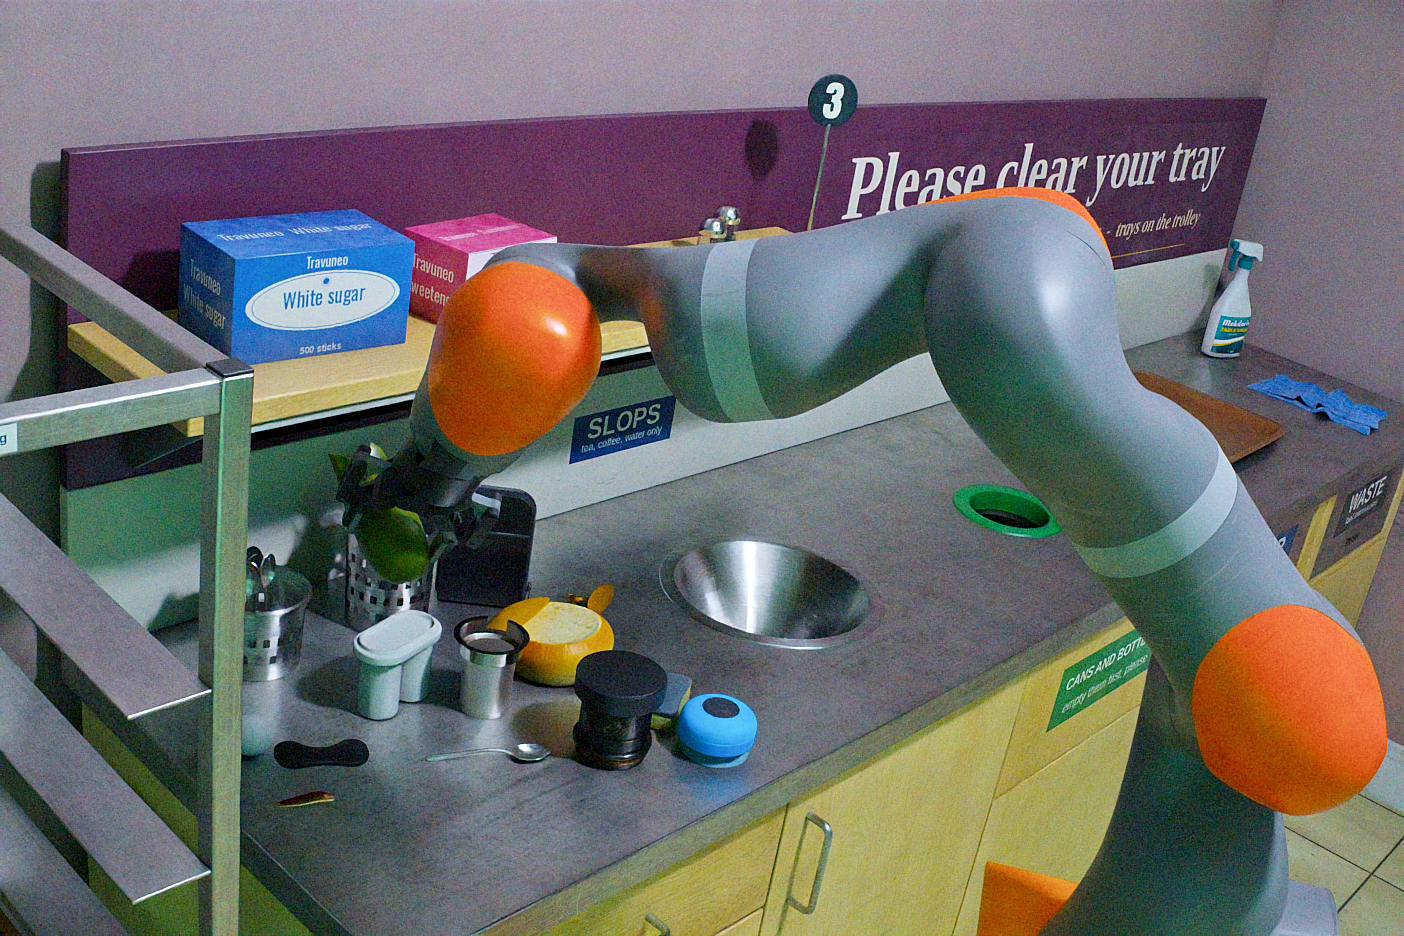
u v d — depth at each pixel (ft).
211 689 3.550
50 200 4.818
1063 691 7.380
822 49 7.440
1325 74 11.085
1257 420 9.905
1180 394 10.202
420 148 5.698
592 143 6.349
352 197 5.553
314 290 4.874
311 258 4.819
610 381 7.006
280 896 4.602
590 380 3.915
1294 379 11.099
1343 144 11.103
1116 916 4.329
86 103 4.782
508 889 4.662
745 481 7.777
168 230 5.033
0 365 4.903
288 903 4.575
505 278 3.821
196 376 3.226
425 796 5.013
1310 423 10.210
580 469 7.084
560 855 4.858
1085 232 3.522
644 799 5.209
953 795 6.872
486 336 3.736
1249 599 3.751
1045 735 7.433
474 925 4.486
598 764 5.324
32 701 4.247
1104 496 3.576
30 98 4.632
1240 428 9.812
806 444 8.359
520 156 6.084
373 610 5.804
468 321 3.769
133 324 3.474
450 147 5.803
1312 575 10.068
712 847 5.439
